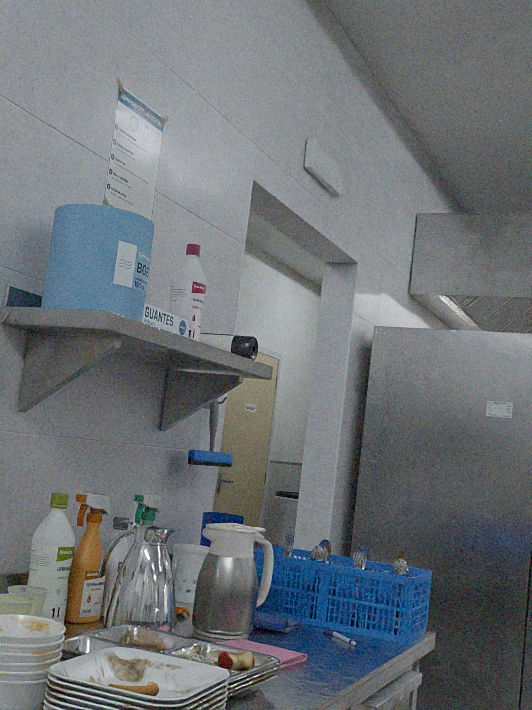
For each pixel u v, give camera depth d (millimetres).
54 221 1720
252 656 1458
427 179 4556
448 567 3409
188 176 2312
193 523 2449
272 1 2720
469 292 4222
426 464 3505
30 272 1761
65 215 1685
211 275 2461
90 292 1647
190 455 2302
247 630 1842
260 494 7341
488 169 4625
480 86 3653
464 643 3342
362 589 2148
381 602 2126
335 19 3221
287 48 2844
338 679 1598
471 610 3350
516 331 5907
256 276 7022
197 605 1850
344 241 3450
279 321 7494
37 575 1707
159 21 2141
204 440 2480
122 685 1154
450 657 3355
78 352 1703
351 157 3468
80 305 1644
